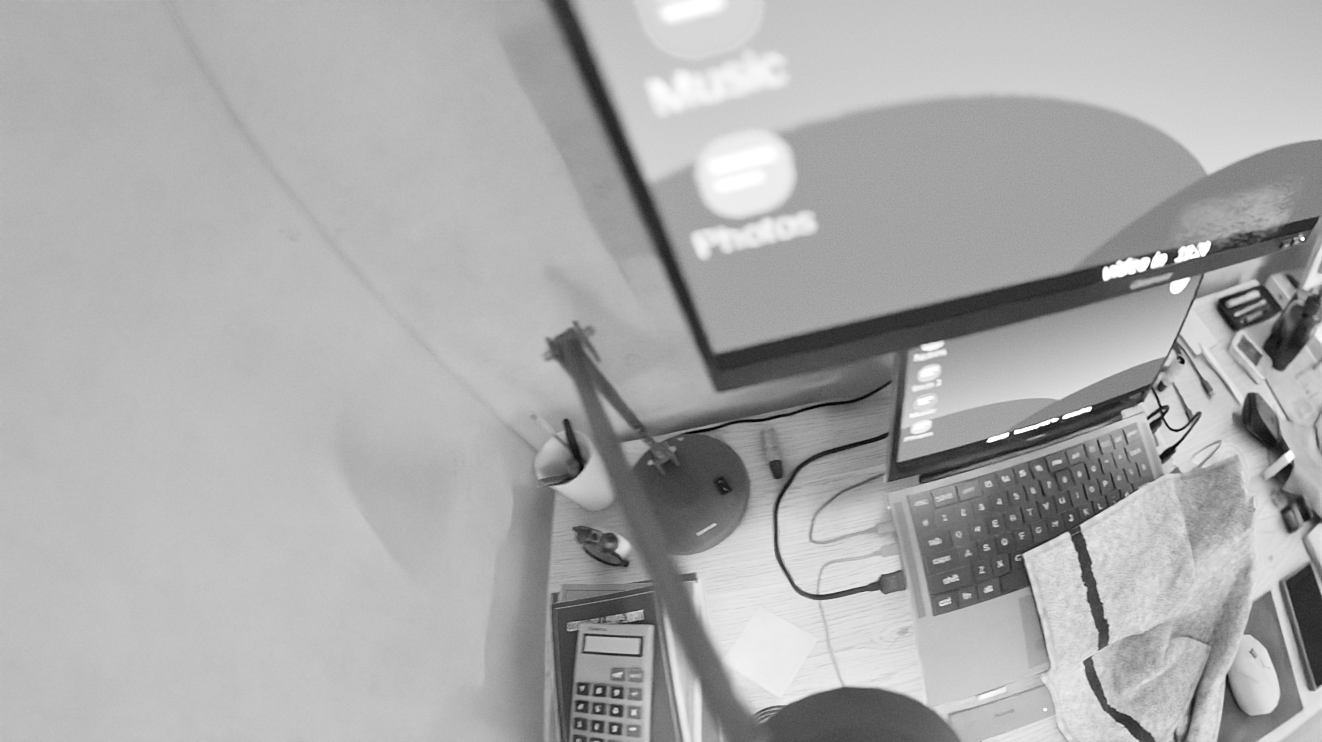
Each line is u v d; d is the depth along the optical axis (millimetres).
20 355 72
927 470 380
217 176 240
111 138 125
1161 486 299
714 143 128
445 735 346
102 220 130
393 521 398
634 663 388
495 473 598
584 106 321
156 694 104
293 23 211
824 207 148
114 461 135
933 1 92
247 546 232
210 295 239
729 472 559
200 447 213
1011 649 302
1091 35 89
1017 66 104
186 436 202
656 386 610
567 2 92
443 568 447
